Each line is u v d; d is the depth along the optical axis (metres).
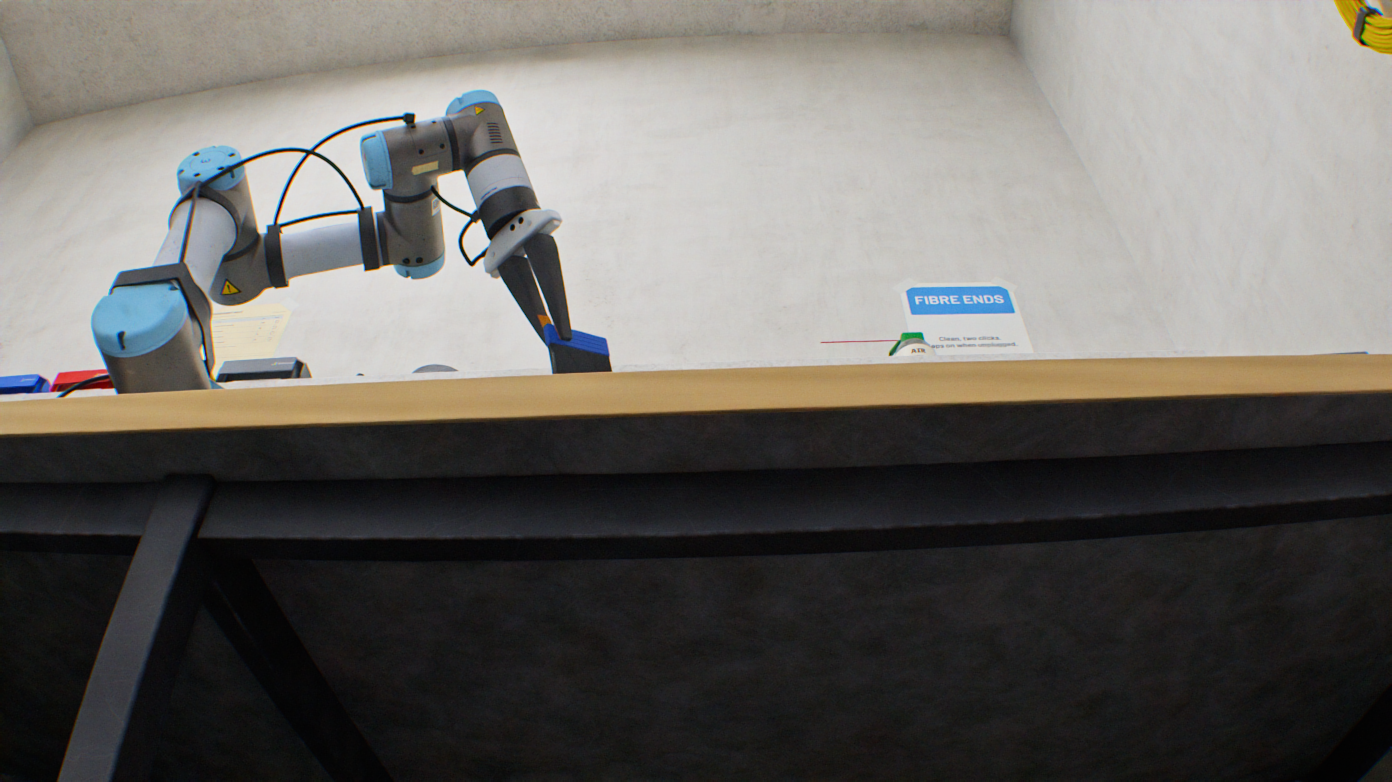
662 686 0.820
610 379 0.617
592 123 2.301
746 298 1.817
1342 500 0.581
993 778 0.964
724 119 2.280
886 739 0.892
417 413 0.605
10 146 2.586
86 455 0.631
